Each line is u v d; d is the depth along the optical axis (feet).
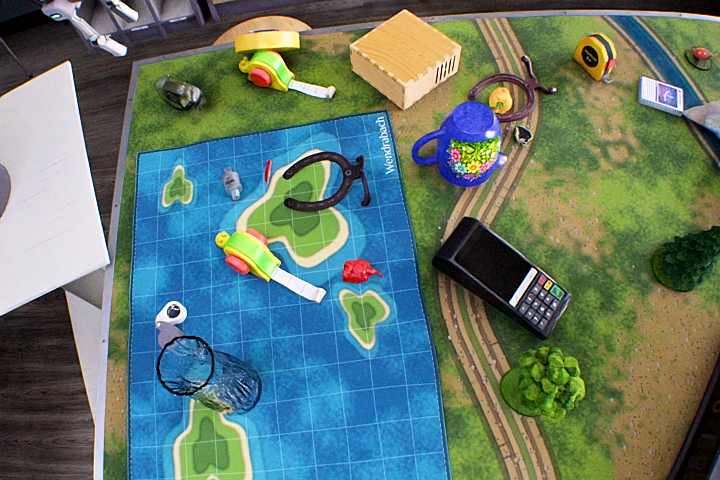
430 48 2.585
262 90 2.890
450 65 2.650
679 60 2.613
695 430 1.920
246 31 4.156
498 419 2.111
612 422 2.030
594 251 2.298
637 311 2.172
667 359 2.078
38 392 5.609
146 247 2.618
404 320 2.305
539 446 2.047
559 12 2.831
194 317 2.453
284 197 2.609
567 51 2.721
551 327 2.092
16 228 2.726
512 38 2.800
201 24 7.128
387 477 2.089
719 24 2.683
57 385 5.605
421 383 2.198
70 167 2.815
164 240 2.622
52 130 2.947
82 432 5.375
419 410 2.161
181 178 2.741
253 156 2.724
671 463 1.928
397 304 2.337
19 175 2.863
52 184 2.793
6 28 7.935
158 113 2.945
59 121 2.964
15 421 5.525
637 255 2.260
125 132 2.927
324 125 2.725
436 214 2.472
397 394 2.201
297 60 2.937
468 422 2.126
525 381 1.804
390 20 2.693
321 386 2.256
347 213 2.528
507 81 2.691
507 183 2.478
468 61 2.775
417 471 2.080
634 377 2.078
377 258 2.427
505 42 2.794
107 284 2.588
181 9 7.029
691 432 1.929
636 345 2.122
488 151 2.213
